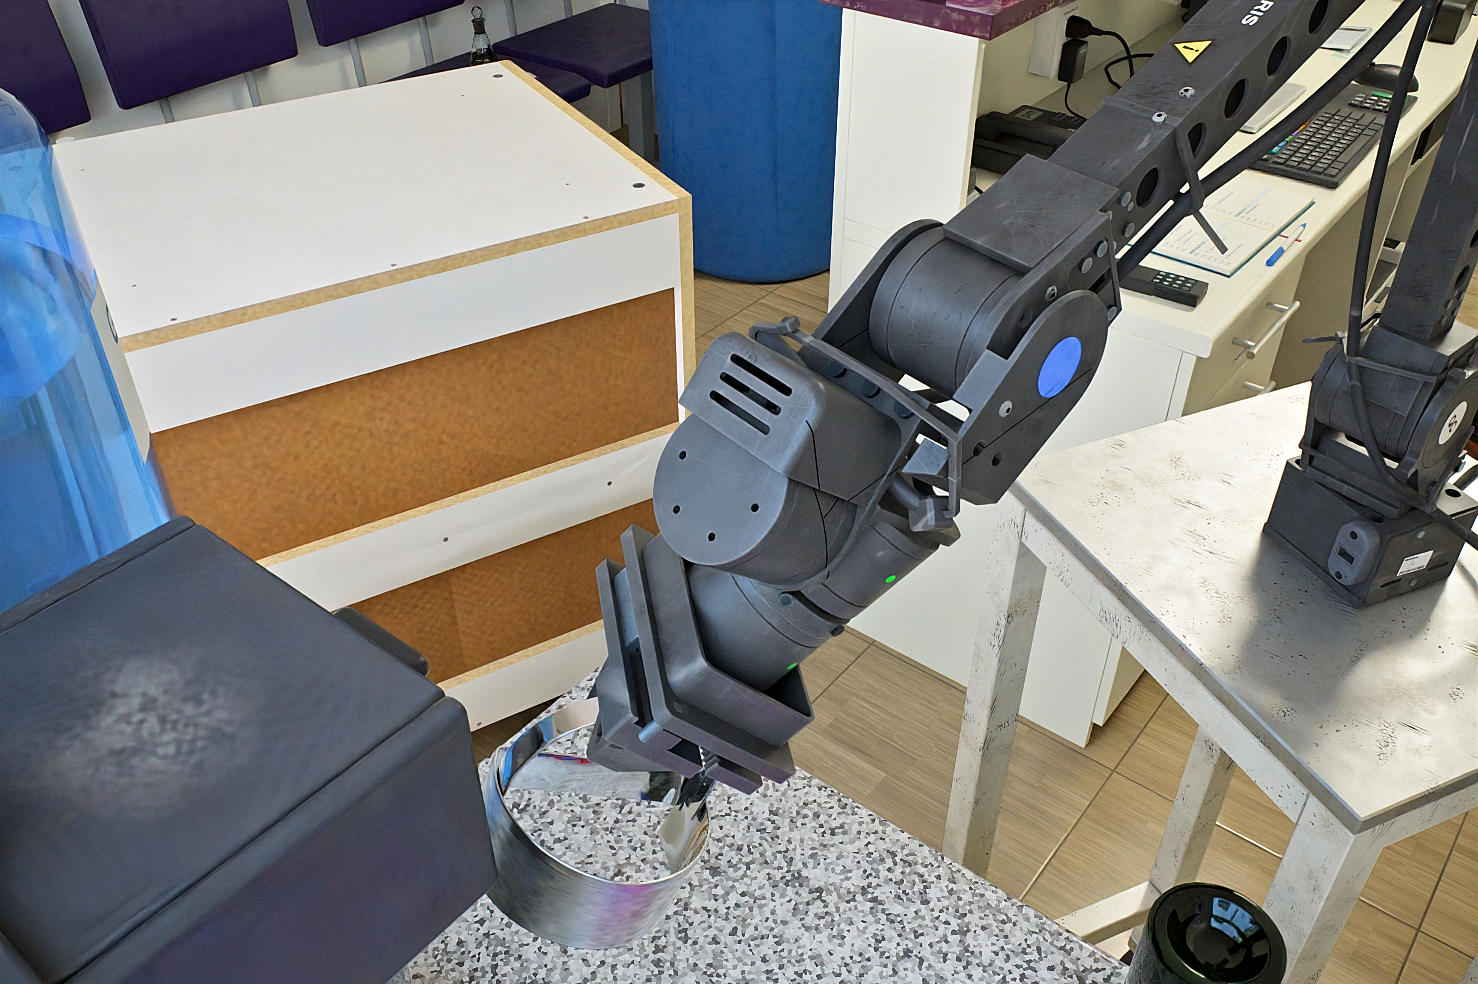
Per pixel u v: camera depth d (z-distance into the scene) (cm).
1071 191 45.5
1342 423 83.0
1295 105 213.1
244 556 51.3
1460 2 233.8
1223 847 184.9
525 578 180.1
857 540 43.8
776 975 70.3
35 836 40.3
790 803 79.8
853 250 180.9
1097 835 186.7
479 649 182.8
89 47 268.2
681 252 161.6
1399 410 79.1
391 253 145.4
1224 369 169.3
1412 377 77.7
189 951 38.4
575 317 160.8
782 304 314.4
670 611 48.7
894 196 171.9
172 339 133.6
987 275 44.3
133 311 134.9
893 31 159.7
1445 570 90.2
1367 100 209.9
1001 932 72.4
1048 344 43.4
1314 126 200.9
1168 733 202.4
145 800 41.4
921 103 162.2
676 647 47.4
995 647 110.5
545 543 178.5
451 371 155.6
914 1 154.8
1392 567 86.9
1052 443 175.1
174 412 138.0
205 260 144.2
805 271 321.7
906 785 194.3
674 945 71.8
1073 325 43.9
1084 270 44.6
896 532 45.3
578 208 154.8
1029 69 207.4
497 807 52.8
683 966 70.8
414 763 43.6
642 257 158.9
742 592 47.4
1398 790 75.9
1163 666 88.8
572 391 166.8
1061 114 198.7
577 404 168.4
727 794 80.3
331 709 44.6
